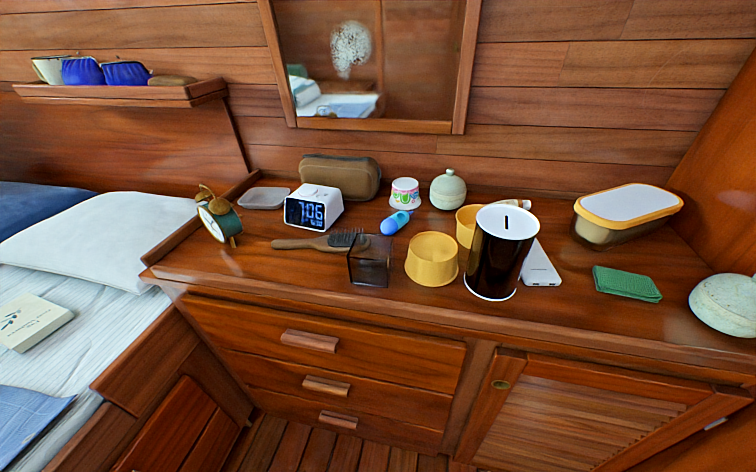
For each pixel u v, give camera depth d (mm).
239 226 659
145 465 673
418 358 587
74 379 614
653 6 544
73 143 1060
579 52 609
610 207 614
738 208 545
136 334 694
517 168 790
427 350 561
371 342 587
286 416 1037
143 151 1012
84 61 758
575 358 512
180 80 733
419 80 697
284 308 616
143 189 1135
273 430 1138
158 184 1100
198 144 943
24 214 968
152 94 714
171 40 773
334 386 727
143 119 928
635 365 489
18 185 1085
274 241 667
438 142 792
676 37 564
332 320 590
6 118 1053
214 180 1026
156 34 772
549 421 650
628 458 667
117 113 935
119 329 711
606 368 495
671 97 623
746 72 559
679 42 568
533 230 462
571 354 507
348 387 730
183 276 578
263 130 883
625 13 558
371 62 694
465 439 808
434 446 900
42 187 1083
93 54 846
